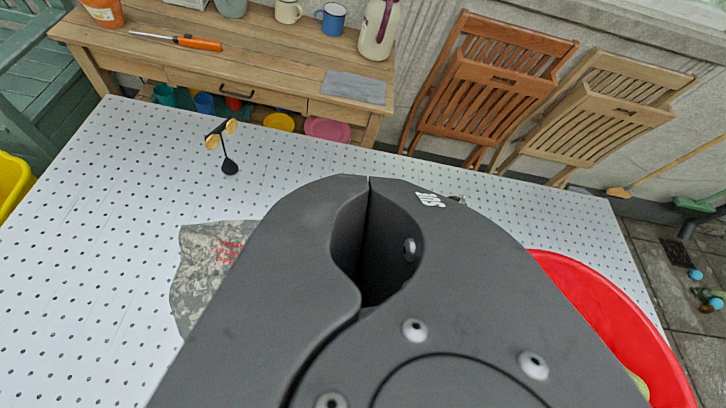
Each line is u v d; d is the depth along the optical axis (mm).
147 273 507
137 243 527
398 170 736
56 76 1218
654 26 1037
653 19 1039
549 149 1439
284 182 652
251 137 700
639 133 1298
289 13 1058
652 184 1817
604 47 1155
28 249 489
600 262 721
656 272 1944
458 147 1700
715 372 1664
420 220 73
